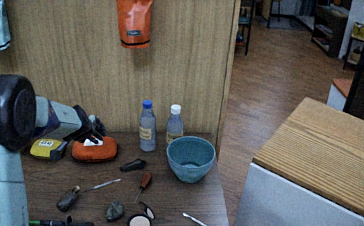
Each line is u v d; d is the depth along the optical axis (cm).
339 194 97.1
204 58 111.6
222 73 115.5
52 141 111.6
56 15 97.9
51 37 102.2
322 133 126.6
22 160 107.8
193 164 112.3
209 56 111.3
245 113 281.7
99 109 120.7
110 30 103.0
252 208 120.8
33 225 84.6
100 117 122.9
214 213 94.8
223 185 205.3
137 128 127.2
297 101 307.0
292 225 111.0
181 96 120.0
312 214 102.8
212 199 99.6
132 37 92.6
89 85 114.4
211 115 126.0
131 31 91.3
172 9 100.5
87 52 106.8
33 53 104.8
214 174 109.5
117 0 88.4
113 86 115.4
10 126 33.2
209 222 91.7
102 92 116.5
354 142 122.3
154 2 98.7
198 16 102.5
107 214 88.6
